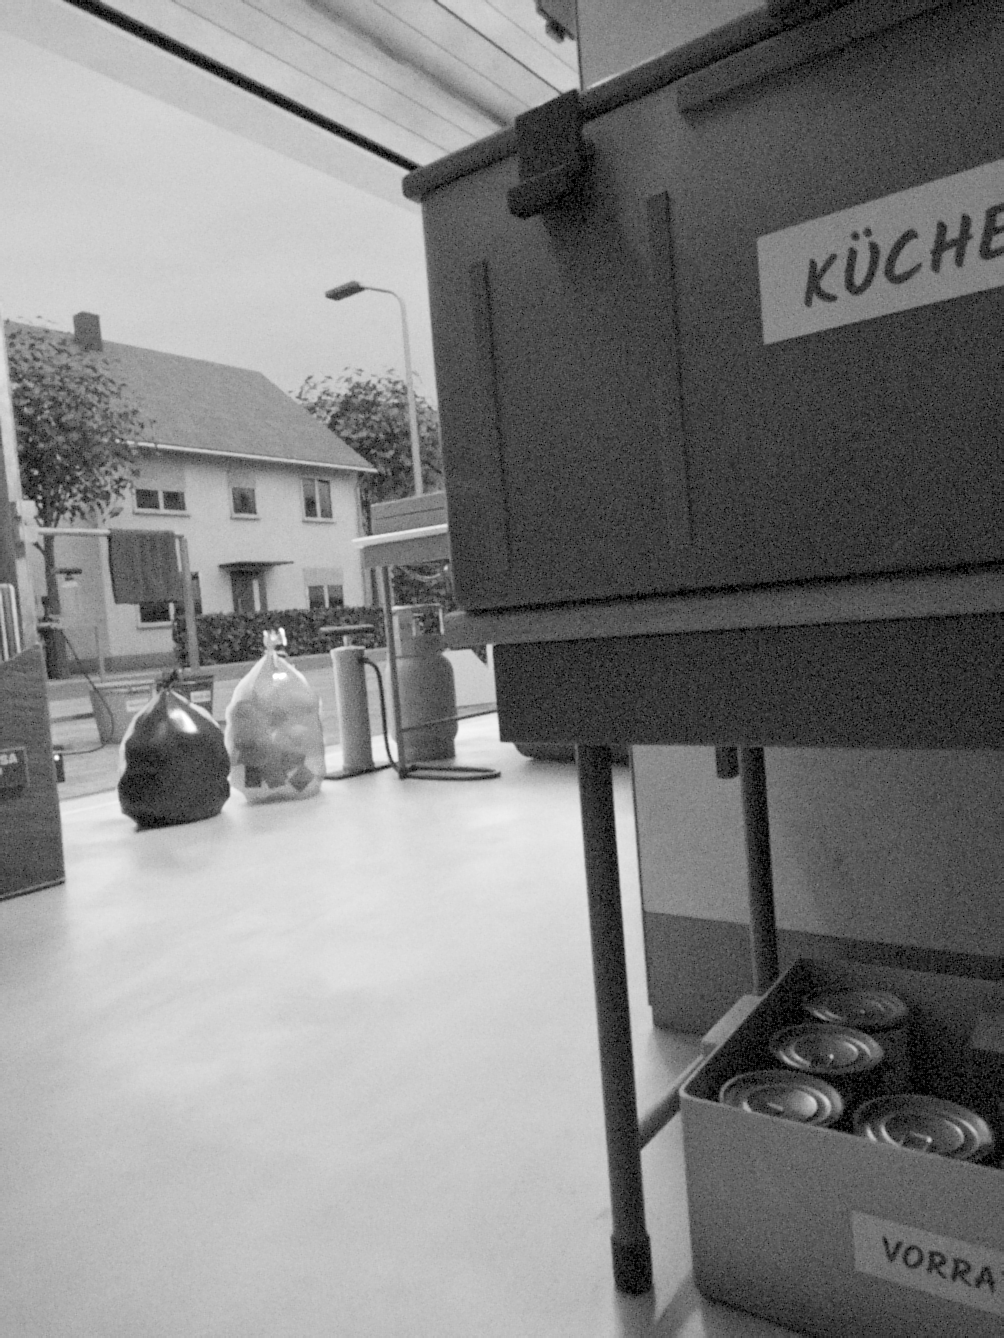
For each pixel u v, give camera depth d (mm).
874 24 407
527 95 3551
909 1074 711
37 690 1768
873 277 419
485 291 543
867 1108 588
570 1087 868
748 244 452
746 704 503
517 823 2013
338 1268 646
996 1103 644
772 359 450
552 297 519
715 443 471
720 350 465
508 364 540
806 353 440
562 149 493
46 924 1541
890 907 828
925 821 804
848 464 434
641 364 491
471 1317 591
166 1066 981
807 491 446
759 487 459
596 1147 767
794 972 778
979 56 388
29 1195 765
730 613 490
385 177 3806
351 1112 856
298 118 3321
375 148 3608
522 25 3169
